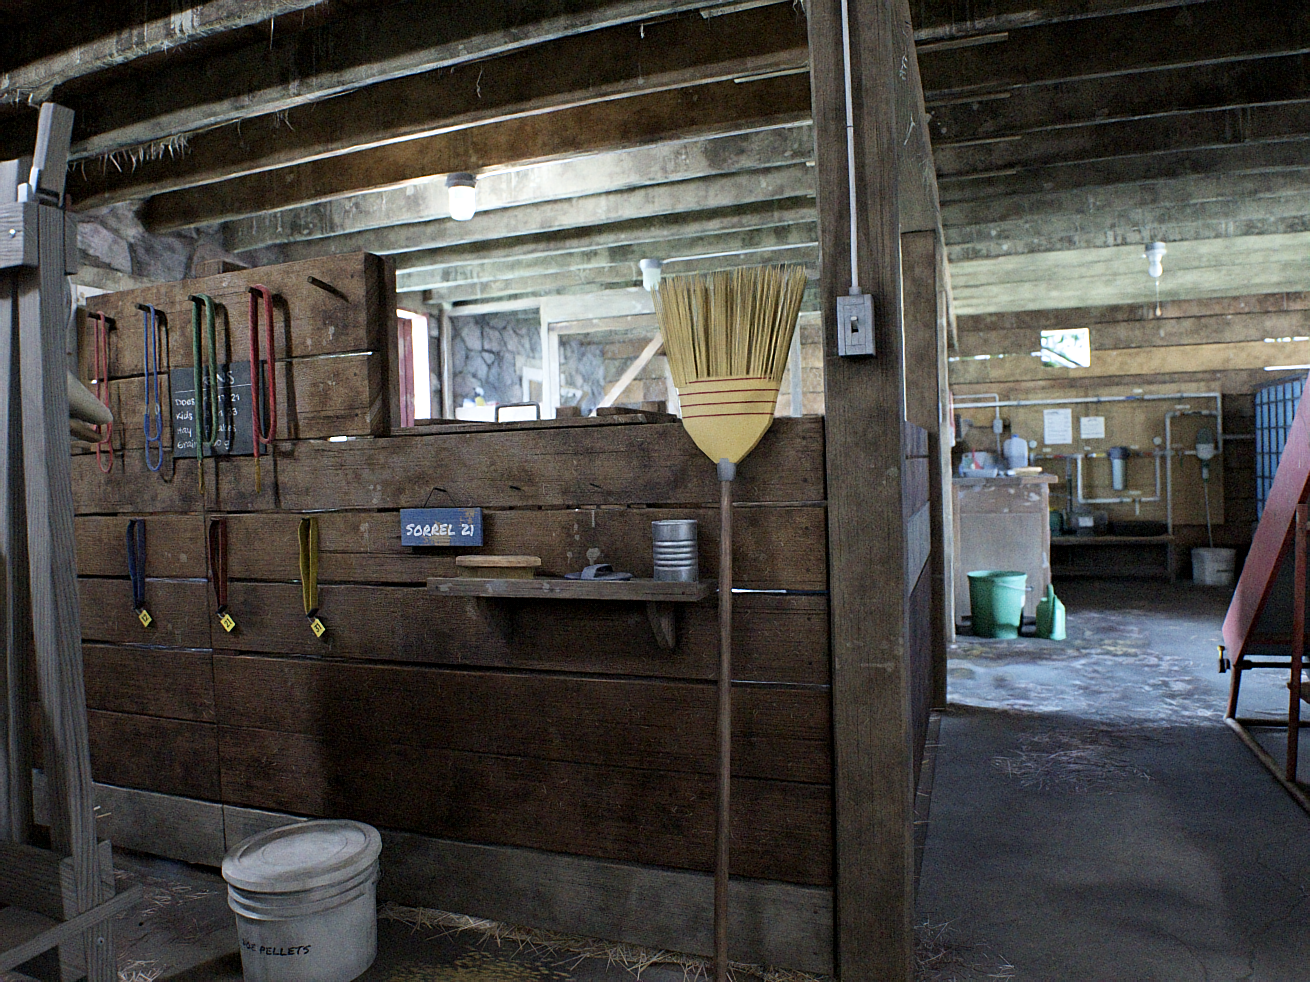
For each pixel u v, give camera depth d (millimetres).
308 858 1734
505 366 6571
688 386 1655
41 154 1177
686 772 1719
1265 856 2068
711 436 1623
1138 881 1994
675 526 1585
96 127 2696
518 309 5771
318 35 2388
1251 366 6490
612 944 1817
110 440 2165
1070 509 6868
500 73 2641
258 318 2034
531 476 1801
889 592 1548
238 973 1741
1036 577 5056
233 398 2057
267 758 2074
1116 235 4555
